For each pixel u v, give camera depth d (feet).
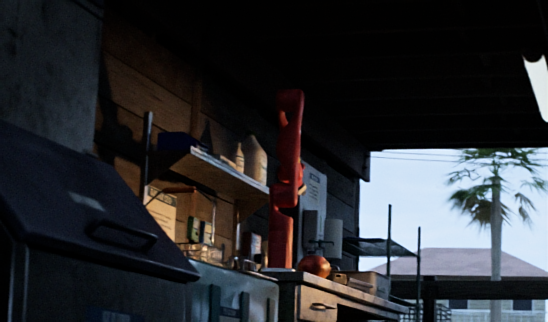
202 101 15.456
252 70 17.197
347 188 23.512
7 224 5.796
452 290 24.217
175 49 14.973
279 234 12.364
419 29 15.964
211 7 15.465
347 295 13.927
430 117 22.634
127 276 7.051
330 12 16.361
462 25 15.741
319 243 18.617
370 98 20.257
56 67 7.881
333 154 22.028
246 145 15.393
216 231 16.030
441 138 23.890
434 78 18.659
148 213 8.212
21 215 5.777
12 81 7.287
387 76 18.791
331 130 21.834
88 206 6.993
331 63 19.118
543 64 16.578
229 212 16.554
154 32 14.187
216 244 16.032
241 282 10.322
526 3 15.502
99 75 12.355
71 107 8.123
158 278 7.530
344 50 17.649
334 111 21.838
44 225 5.974
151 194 13.784
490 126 22.246
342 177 23.101
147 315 7.351
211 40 15.471
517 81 19.478
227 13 15.546
